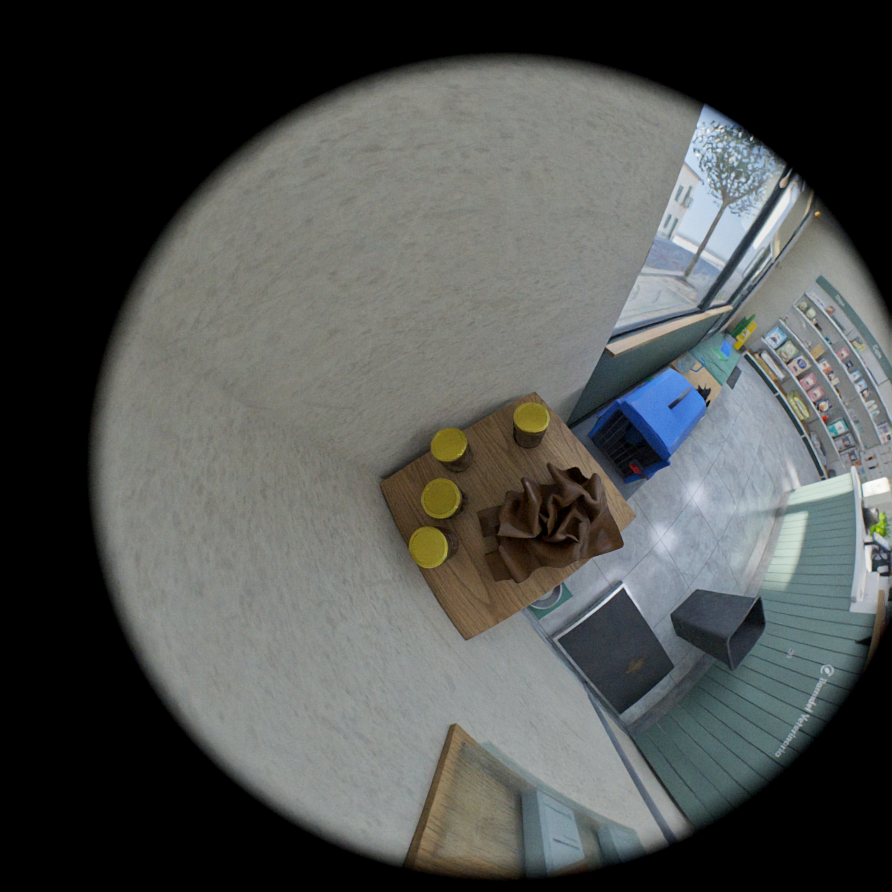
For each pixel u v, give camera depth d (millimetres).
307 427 210
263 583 79
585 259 220
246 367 97
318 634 97
